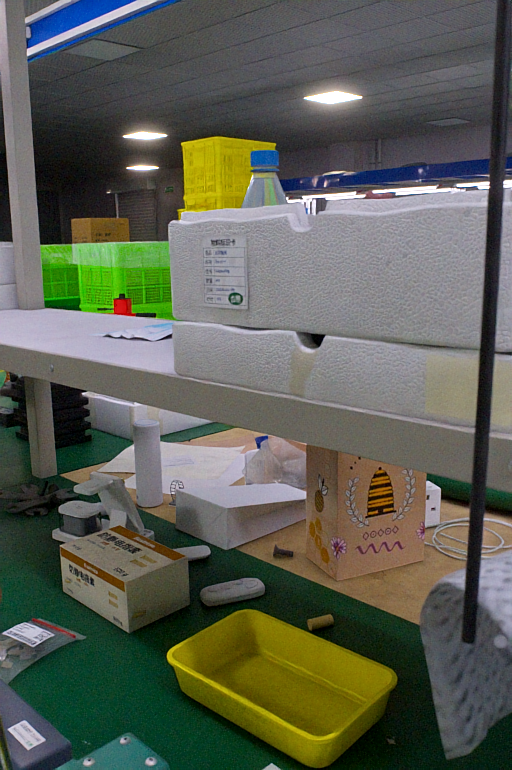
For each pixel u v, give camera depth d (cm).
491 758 65.2
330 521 100.9
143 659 82.4
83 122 1090.5
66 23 240.5
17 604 95.7
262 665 80.5
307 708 72.8
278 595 97.1
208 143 500.0
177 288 65.6
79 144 1322.0
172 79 821.7
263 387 59.0
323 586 99.4
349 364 52.2
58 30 244.5
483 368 30.0
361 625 88.9
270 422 58.0
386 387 50.2
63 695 75.9
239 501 116.3
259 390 59.0
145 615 89.7
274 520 120.8
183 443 171.6
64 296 552.1
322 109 1025.8
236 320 60.6
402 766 64.5
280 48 699.5
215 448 167.2
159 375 67.9
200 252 62.5
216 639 81.0
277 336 56.8
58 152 1424.8
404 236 47.2
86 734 69.6
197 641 78.9
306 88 884.1
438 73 814.1
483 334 29.8
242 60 742.9
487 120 1138.8
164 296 481.8
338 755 65.0
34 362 85.6
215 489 124.0
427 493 118.2
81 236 709.7
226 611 93.1
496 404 44.5
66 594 98.3
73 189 2114.3
